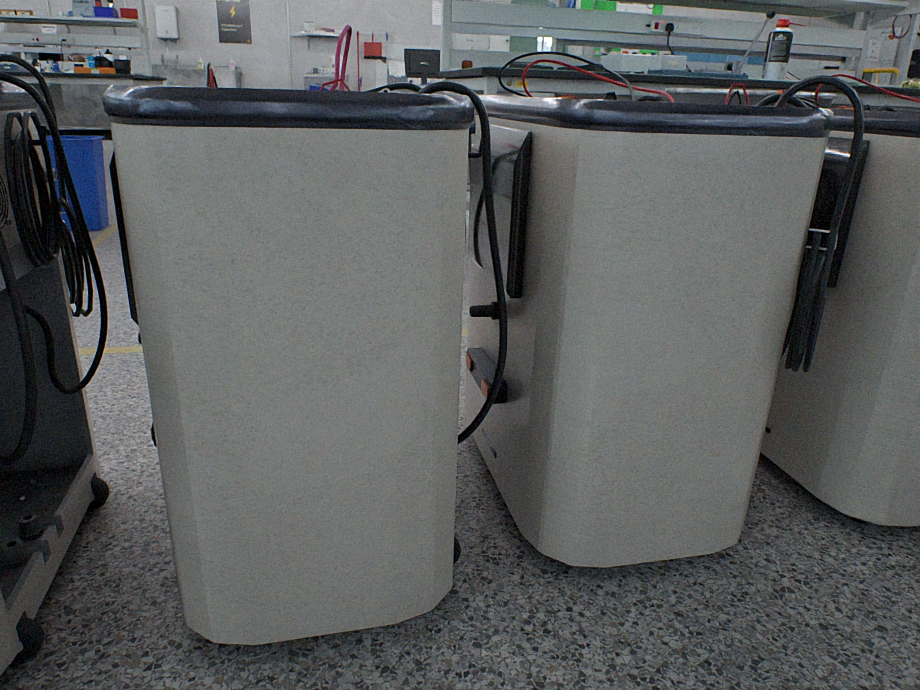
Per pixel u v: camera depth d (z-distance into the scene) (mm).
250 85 8950
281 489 774
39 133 904
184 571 829
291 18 8779
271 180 652
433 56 6568
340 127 651
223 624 833
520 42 9743
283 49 8888
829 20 3803
